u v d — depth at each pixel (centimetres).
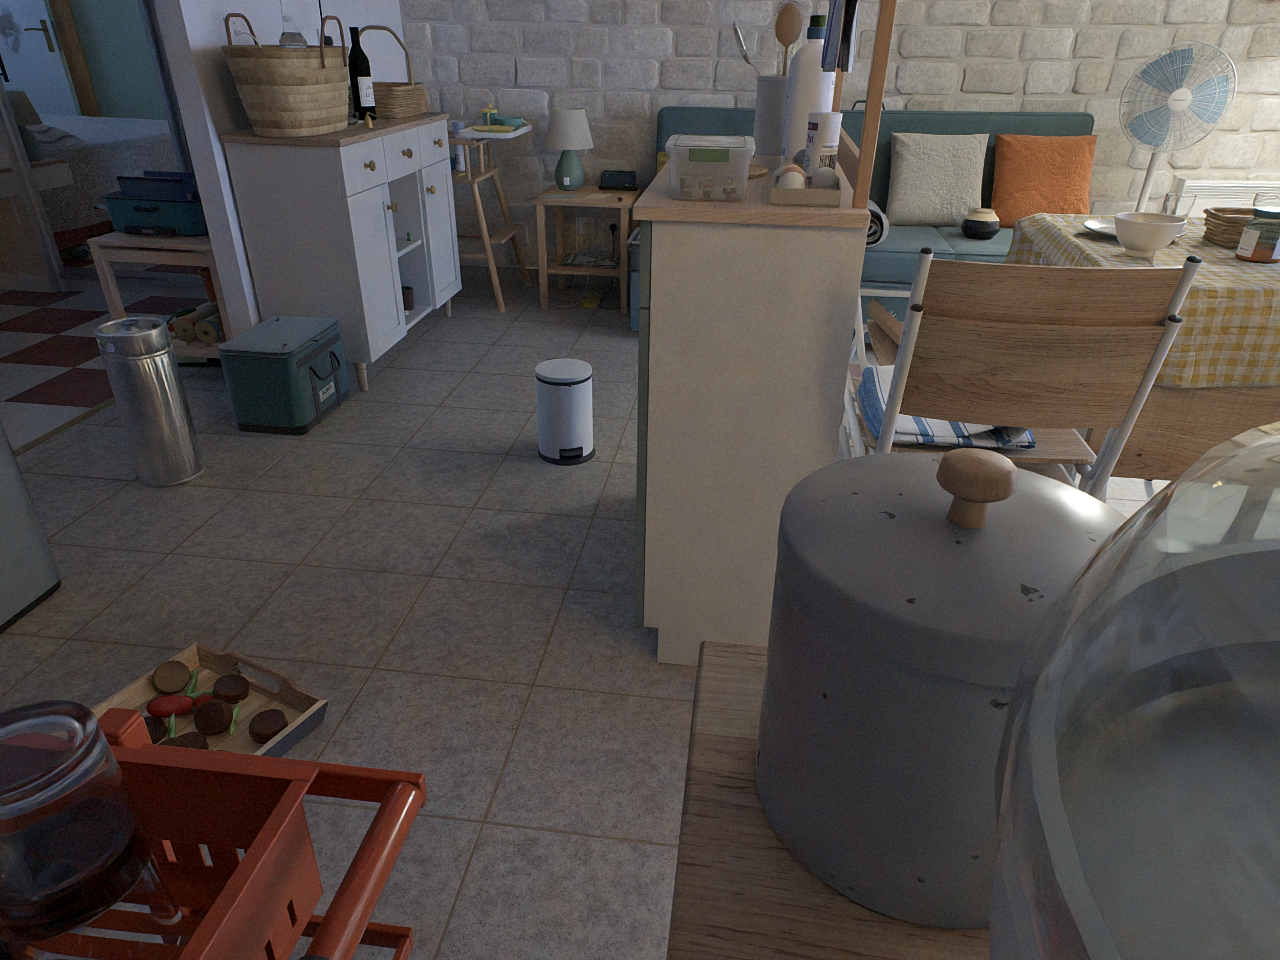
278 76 249.6
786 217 129.4
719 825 31.3
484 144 411.4
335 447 264.0
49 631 183.0
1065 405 126.4
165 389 230.0
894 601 23.6
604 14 378.6
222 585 198.3
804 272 134.0
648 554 163.2
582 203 369.4
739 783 33.0
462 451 262.8
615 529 222.3
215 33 262.3
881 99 123.9
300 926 50.4
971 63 368.6
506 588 198.2
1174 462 168.7
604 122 400.5
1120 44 358.6
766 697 30.4
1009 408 127.6
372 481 244.7
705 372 144.2
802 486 29.6
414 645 179.6
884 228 322.6
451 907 126.6
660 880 130.7
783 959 26.9
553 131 379.8
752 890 29.0
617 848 135.7
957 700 23.3
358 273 281.2
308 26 314.2
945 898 26.9
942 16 361.6
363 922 43.3
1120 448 131.7
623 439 271.7
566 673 172.2
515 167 415.1
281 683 161.1
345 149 266.5
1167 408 163.9
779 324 138.5
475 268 439.9
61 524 221.8
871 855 27.1
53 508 229.0
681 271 136.6
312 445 265.1
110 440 266.5
